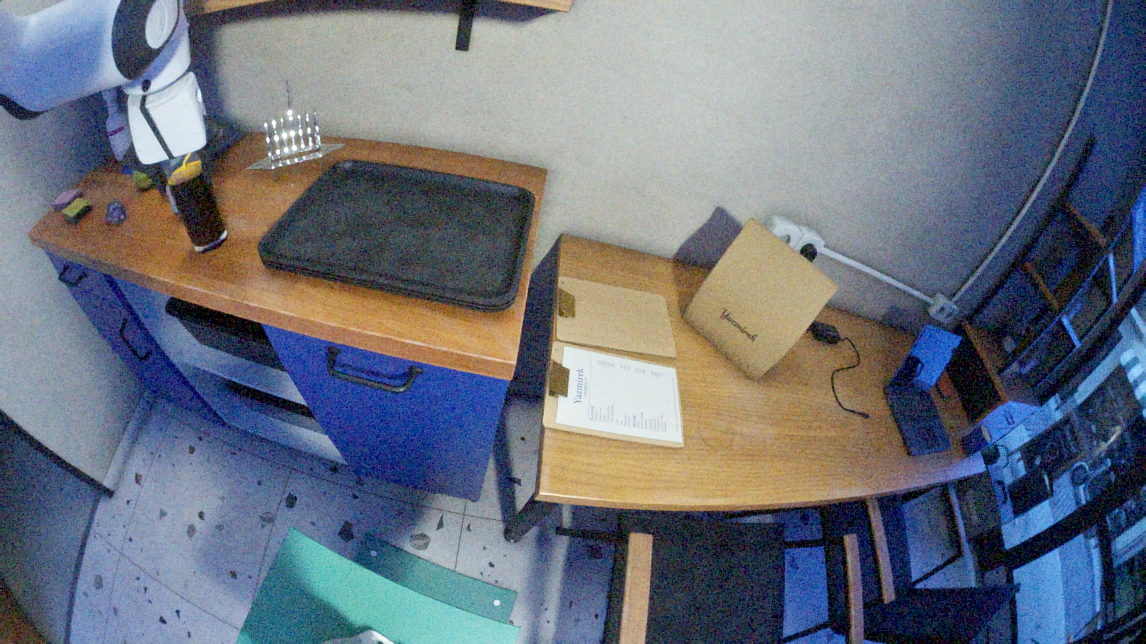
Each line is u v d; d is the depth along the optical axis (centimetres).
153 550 63.7
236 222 48.9
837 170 67.7
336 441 79.9
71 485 57.0
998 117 41.9
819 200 74.3
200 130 29.9
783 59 53.3
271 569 34.7
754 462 57.9
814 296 58.5
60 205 37.3
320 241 47.7
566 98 65.9
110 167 51.9
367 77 62.9
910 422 70.2
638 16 52.7
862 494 55.8
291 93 63.9
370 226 51.8
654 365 67.2
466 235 54.5
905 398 75.8
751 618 62.4
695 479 54.2
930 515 128.7
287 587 33.9
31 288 36.8
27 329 35.8
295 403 106.3
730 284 66.7
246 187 55.2
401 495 107.8
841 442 64.0
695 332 76.4
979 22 28.6
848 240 80.7
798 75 54.9
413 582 89.5
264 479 96.8
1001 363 82.3
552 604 94.1
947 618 36.4
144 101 20.8
